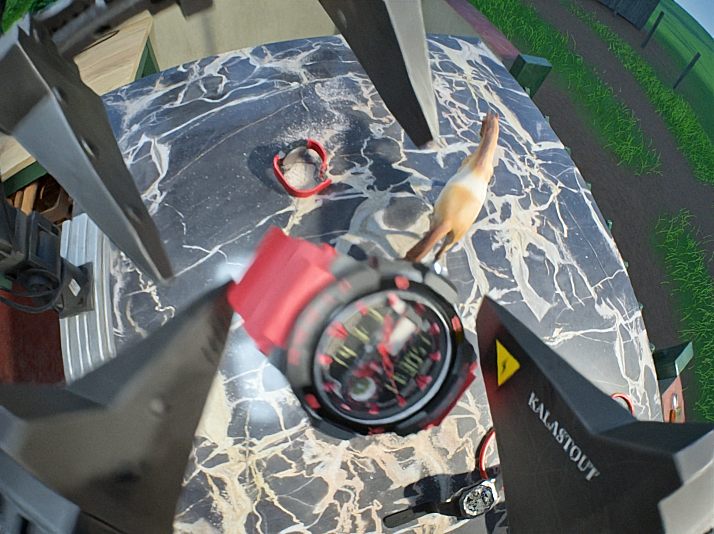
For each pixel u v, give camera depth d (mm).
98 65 731
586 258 504
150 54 959
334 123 536
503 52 793
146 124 505
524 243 496
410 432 85
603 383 428
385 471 364
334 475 357
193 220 450
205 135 504
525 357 70
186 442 70
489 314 90
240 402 376
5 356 1015
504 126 588
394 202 493
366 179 502
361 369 82
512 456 70
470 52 678
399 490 356
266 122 524
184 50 1088
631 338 462
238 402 375
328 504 342
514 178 541
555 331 450
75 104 58
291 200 476
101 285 384
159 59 1070
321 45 619
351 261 75
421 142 85
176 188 465
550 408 59
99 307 357
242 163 490
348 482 355
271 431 368
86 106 67
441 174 522
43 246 243
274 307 72
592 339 452
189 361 71
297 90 558
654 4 3748
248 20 1072
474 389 410
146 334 65
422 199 500
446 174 523
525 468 63
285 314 72
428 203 499
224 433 359
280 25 1150
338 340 80
